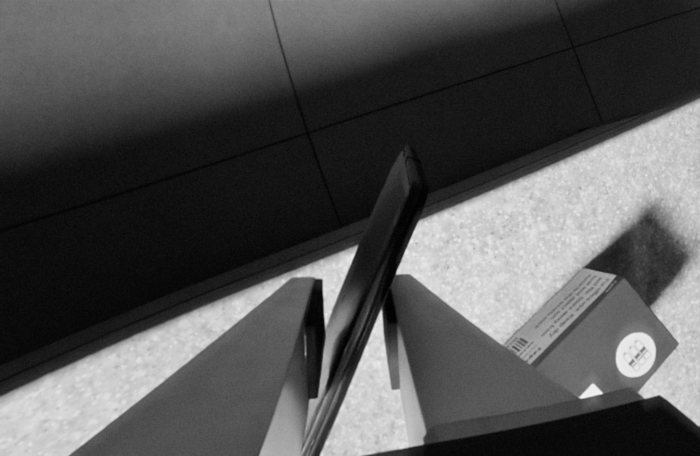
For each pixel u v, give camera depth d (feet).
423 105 3.377
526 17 3.927
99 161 2.332
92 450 0.165
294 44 3.036
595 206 1.068
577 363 0.797
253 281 0.747
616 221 1.082
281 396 0.206
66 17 2.402
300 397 0.264
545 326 0.872
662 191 1.157
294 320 0.293
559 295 0.962
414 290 0.383
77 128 2.318
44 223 2.173
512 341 0.890
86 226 2.243
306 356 0.299
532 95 3.794
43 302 2.110
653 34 4.486
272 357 0.239
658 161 1.172
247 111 2.795
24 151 2.200
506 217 0.969
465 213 0.932
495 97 3.649
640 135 1.166
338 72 3.142
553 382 0.241
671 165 1.187
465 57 3.610
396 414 0.769
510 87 3.724
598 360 0.816
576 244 1.025
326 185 2.937
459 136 3.448
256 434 0.174
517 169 2.419
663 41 4.521
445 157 3.364
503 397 0.222
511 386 0.234
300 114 2.958
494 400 0.219
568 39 4.061
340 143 3.042
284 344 0.256
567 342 0.799
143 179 2.415
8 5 2.299
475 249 0.923
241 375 0.217
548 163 1.059
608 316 0.847
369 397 0.756
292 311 0.309
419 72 3.418
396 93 3.304
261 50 2.920
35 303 2.098
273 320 0.289
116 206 2.323
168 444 0.167
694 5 4.807
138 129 2.458
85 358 0.600
